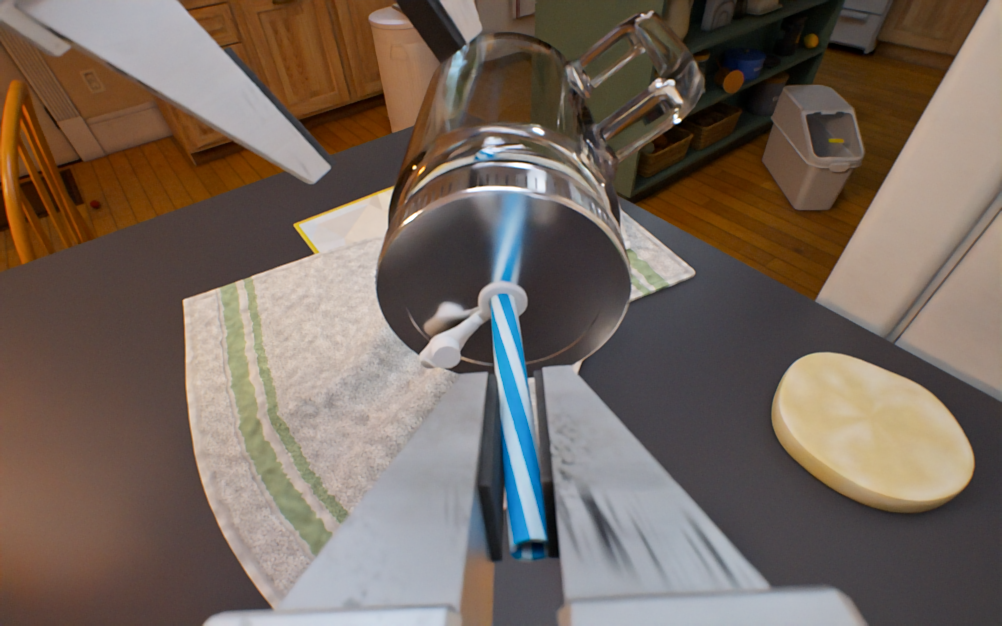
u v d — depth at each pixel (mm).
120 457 388
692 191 2257
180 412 416
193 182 2504
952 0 2886
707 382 415
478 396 97
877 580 306
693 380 417
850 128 2030
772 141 2304
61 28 94
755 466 361
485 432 89
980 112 353
